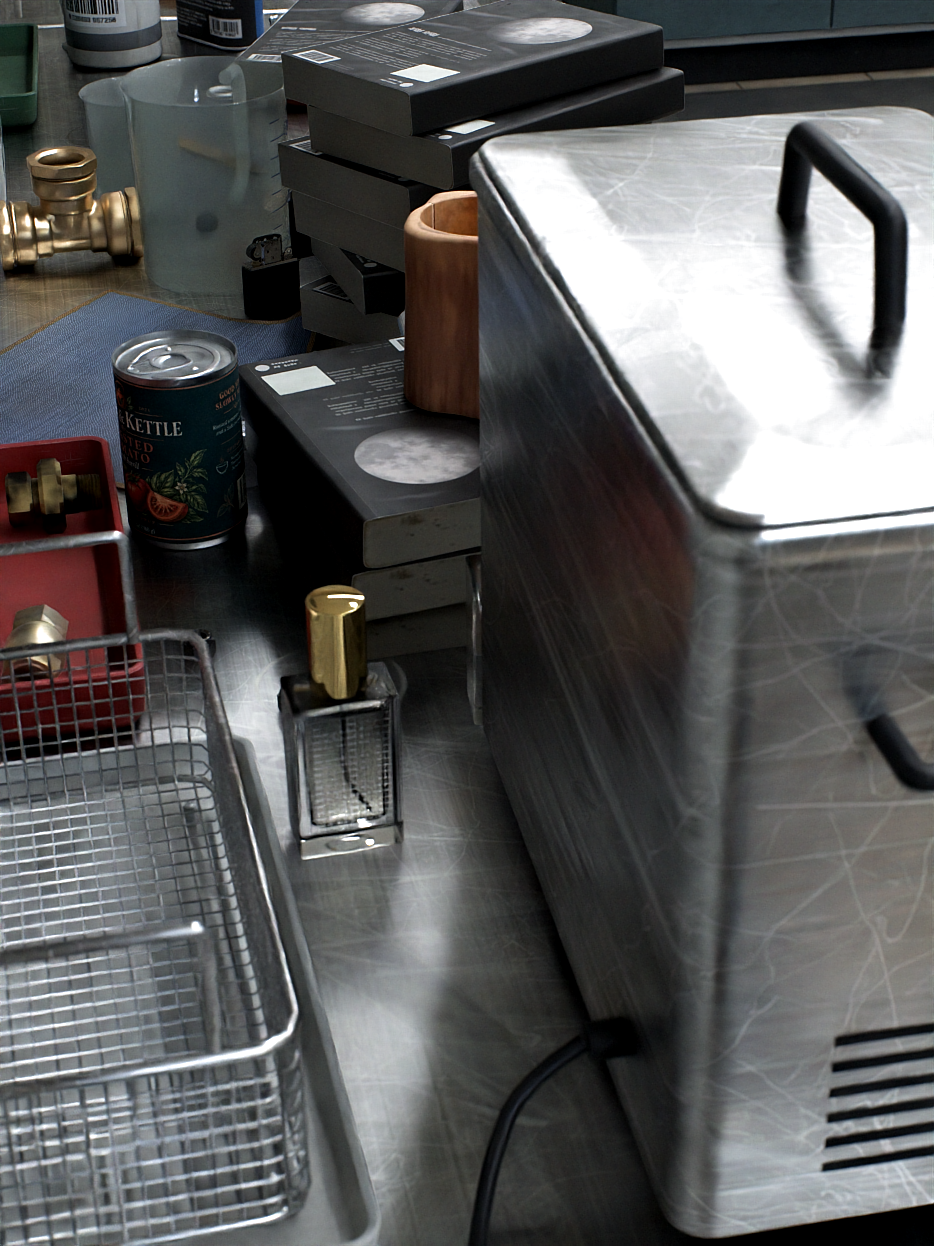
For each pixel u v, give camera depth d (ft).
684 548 2.040
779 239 2.511
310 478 3.616
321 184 4.378
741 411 2.118
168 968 2.876
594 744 2.523
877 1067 2.324
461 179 4.127
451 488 3.505
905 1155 2.398
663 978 2.312
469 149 4.117
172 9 6.997
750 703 2.051
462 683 3.501
